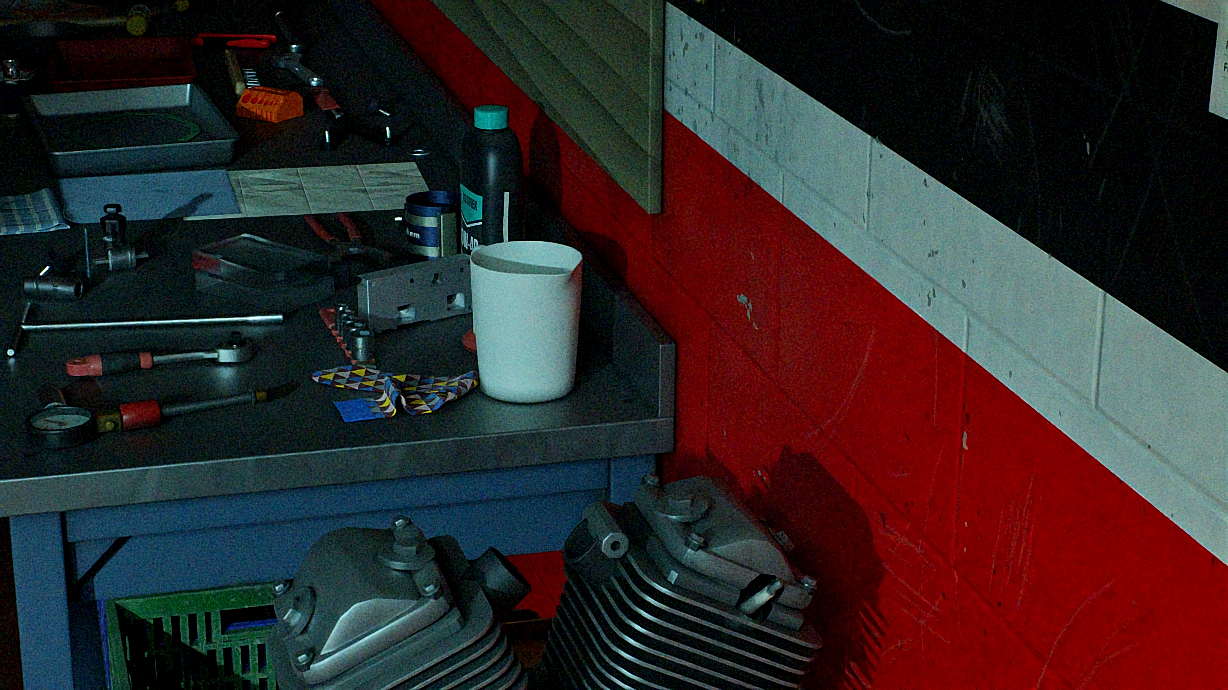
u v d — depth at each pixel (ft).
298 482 7.667
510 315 7.926
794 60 6.512
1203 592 4.504
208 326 8.810
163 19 14.176
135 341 8.646
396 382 8.223
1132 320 4.695
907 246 5.820
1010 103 5.167
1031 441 5.208
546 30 9.089
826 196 6.354
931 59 5.575
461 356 8.510
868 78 5.981
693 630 5.641
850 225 6.195
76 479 7.464
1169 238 4.519
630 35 7.928
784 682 5.743
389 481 7.894
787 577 5.730
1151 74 4.534
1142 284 4.641
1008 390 5.305
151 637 10.147
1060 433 5.060
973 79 5.349
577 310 8.047
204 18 14.210
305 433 7.788
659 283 8.029
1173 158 4.477
